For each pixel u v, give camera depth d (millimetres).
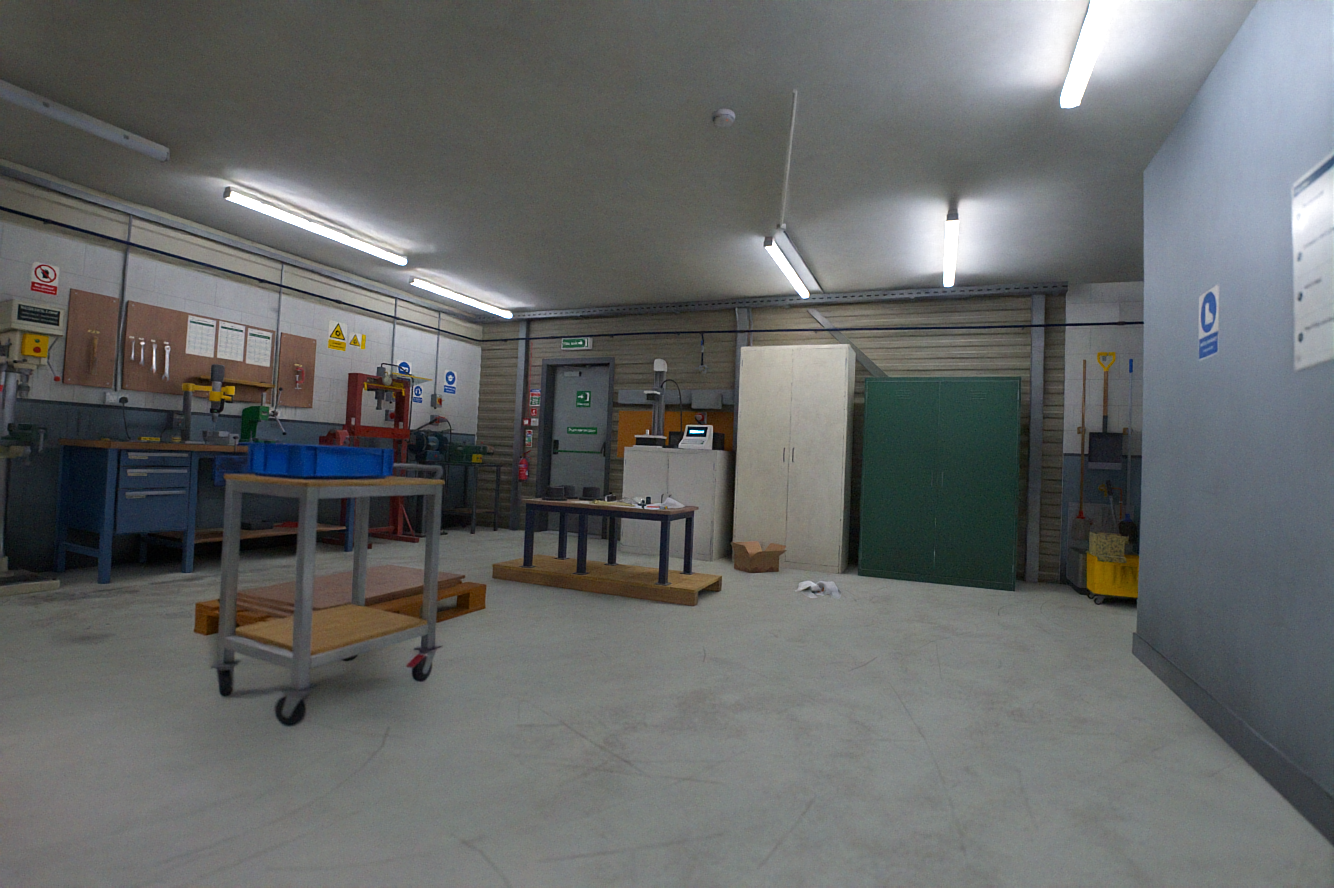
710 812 1666
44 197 3935
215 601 3012
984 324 5762
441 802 1647
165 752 1801
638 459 6251
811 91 2827
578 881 1362
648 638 3288
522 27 2471
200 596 3643
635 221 4525
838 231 4534
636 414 7079
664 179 3816
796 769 1925
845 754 2039
